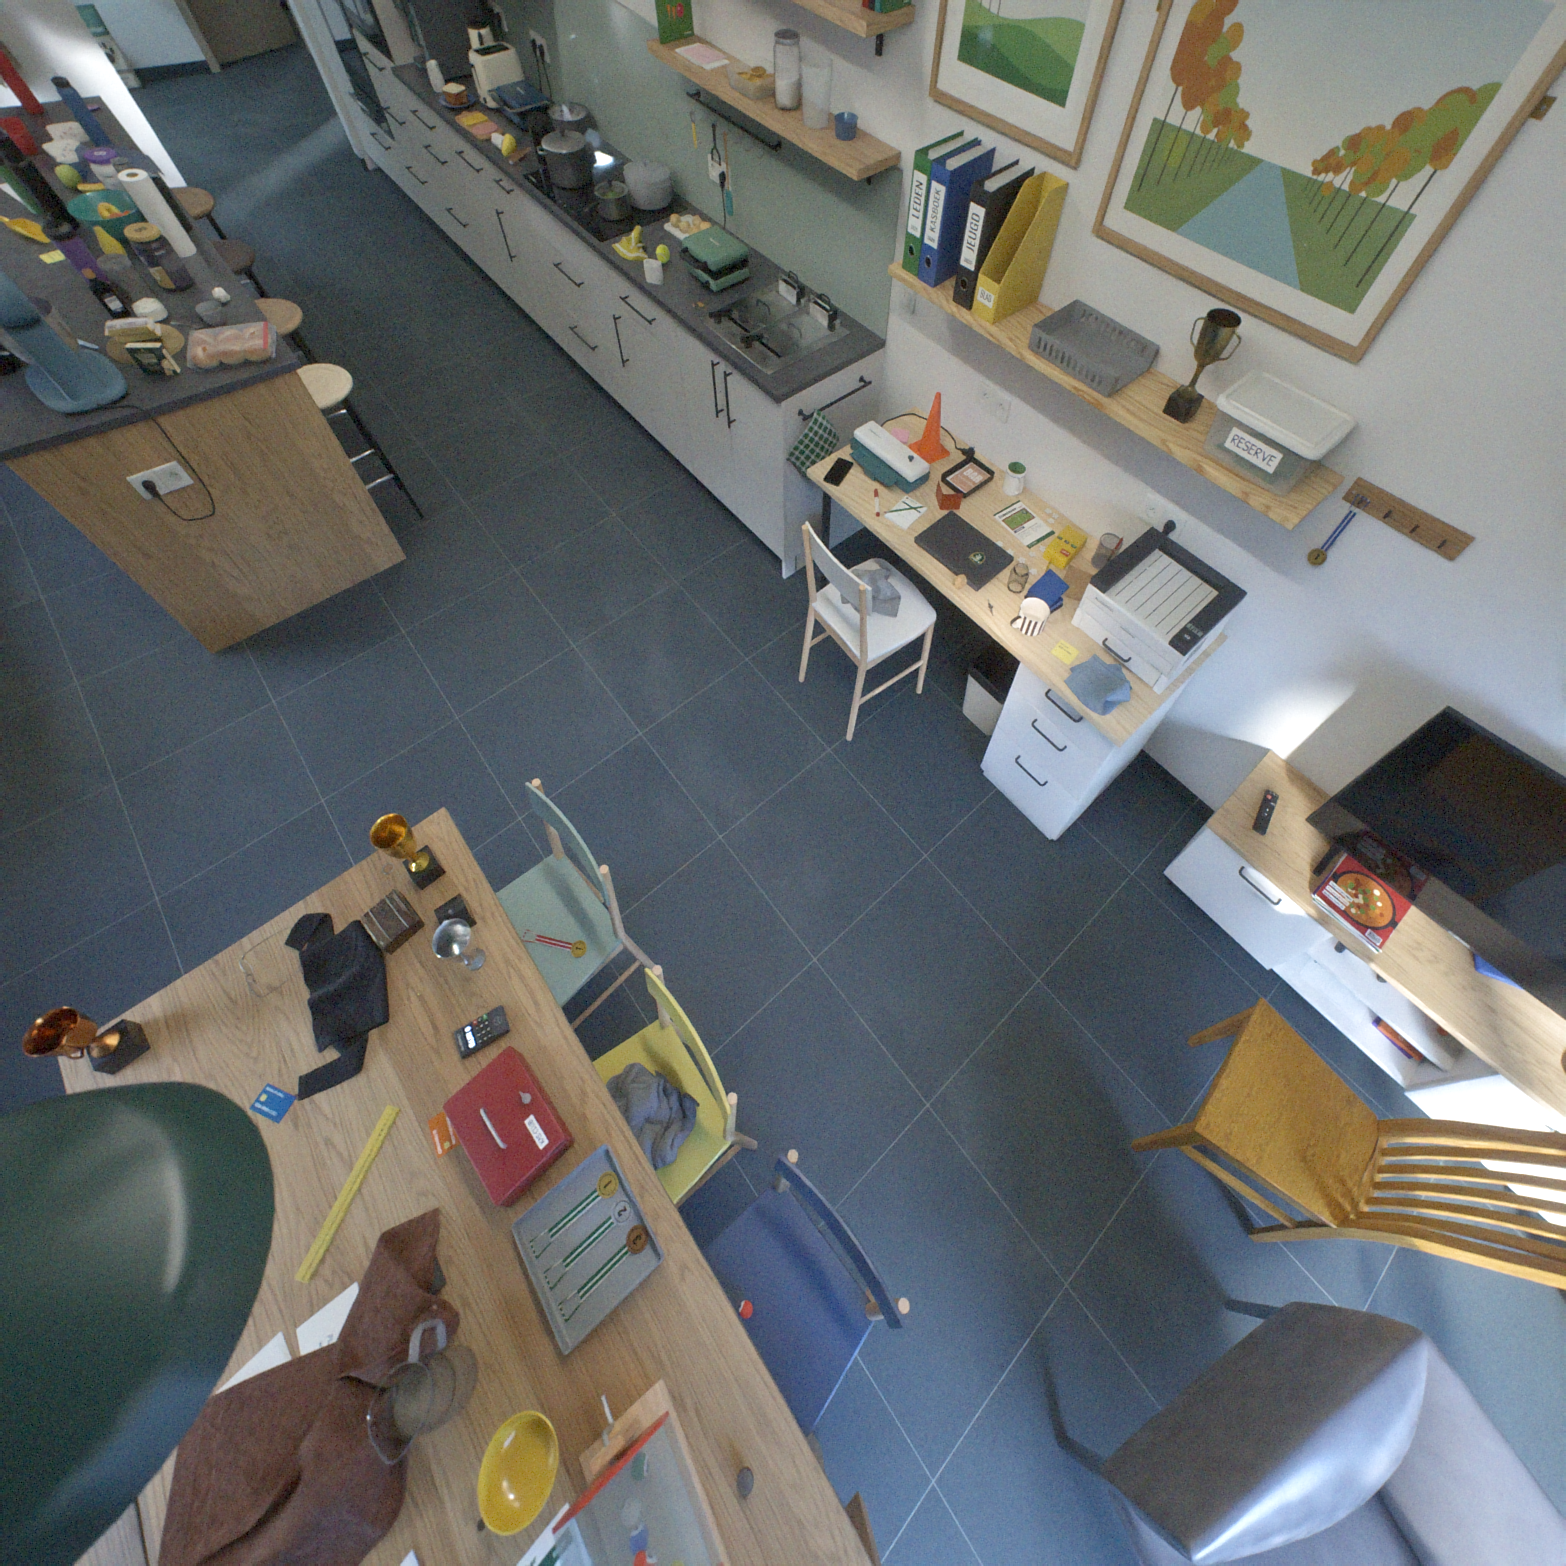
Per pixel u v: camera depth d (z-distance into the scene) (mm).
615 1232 1503
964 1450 1920
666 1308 1444
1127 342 2163
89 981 2490
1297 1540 1416
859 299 2966
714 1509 1303
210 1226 742
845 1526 1296
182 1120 787
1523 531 1705
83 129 3433
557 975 2071
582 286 3679
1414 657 2003
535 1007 1735
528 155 3746
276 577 3194
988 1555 1829
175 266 2916
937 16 2169
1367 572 1986
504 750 2994
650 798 2894
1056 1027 2475
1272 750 2498
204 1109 818
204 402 2677
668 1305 1446
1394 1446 1430
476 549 3590
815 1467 1332
